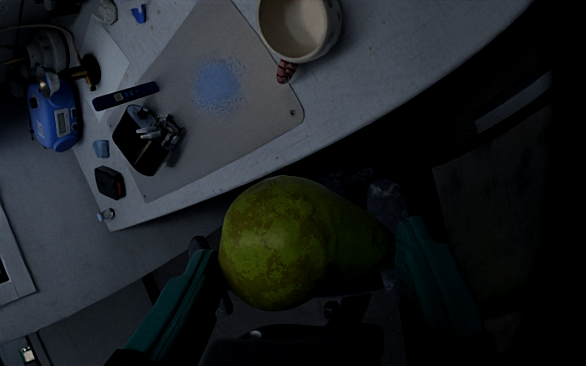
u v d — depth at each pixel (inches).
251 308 55.41
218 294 4.71
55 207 41.89
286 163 14.07
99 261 39.94
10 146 44.19
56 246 39.94
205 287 4.06
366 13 7.41
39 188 42.55
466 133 10.29
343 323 17.06
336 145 18.34
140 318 91.56
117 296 93.60
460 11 3.05
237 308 60.05
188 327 3.67
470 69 8.73
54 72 29.48
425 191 18.38
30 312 36.27
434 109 16.03
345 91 9.62
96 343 86.91
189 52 18.76
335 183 18.80
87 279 38.83
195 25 17.41
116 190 32.74
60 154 44.86
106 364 3.23
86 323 89.11
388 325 22.50
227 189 19.19
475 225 4.33
